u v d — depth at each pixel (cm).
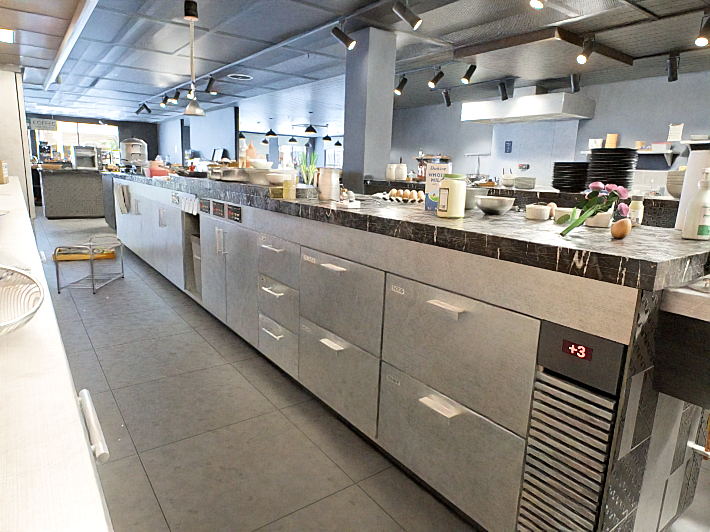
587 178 313.3
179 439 184.2
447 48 519.0
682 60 531.8
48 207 809.7
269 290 226.7
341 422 201.1
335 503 152.3
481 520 132.8
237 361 259.4
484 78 674.2
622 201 276.9
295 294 212.7
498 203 169.9
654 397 108.4
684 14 379.1
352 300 175.7
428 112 962.5
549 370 116.5
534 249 107.5
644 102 635.0
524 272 114.1
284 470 167.9
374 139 479.9
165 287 406.6
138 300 365.6
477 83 705.6
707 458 133.7
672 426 121.0
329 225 184.1
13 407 37.2
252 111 1198.9
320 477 164.8
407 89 790.1
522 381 117.4
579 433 106.6
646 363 101.2
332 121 1375.5
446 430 141.0
